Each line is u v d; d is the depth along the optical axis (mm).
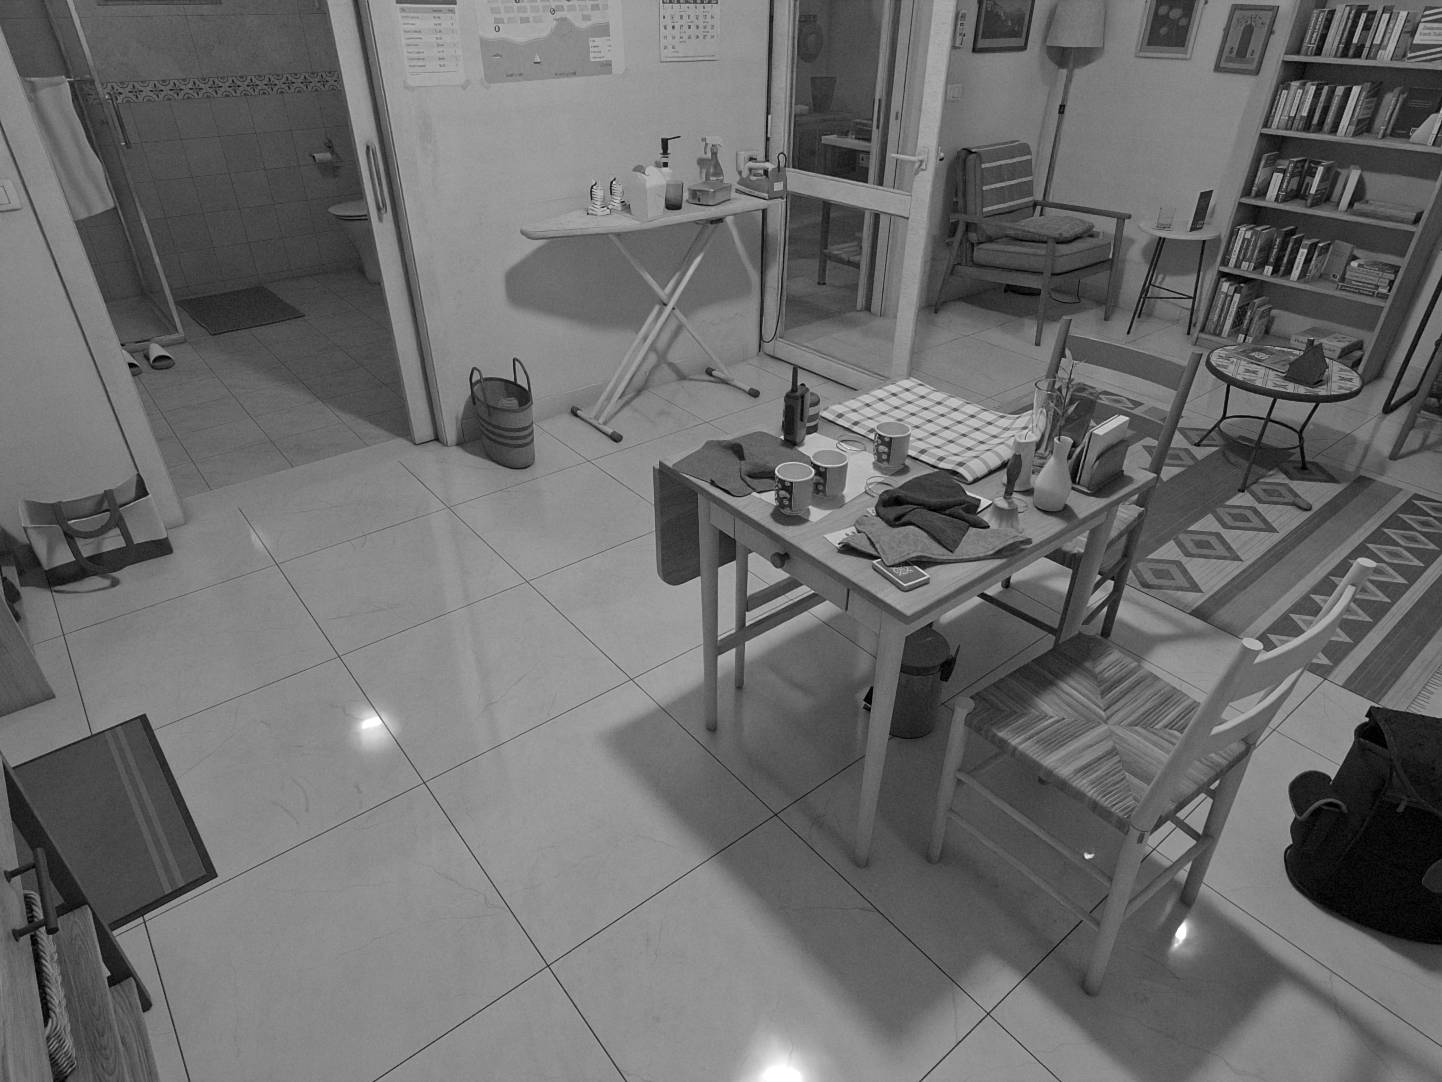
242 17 4946
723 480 1837
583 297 3758
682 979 1716
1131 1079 1565
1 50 2325
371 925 1810
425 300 3323
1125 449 1849
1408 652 2560
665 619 2678
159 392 4110
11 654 2262
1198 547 3028
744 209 3588
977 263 4899
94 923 1512
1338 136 3932
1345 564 2945
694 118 3725
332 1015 1653
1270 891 1890
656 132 3641
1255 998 1691
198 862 1928
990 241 4944
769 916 1833
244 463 3518
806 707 2359
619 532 3096
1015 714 1691
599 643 2580
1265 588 2826
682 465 1907
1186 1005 1678
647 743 2244
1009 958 1757
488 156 3252
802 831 2016
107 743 2224
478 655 2531
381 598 2760
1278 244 4270
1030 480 1826
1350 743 2258
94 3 4540
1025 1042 1618
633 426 3828
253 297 5306
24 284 2569
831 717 2327
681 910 1843
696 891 1882
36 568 2889
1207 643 2596
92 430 2833
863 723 2309
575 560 2946
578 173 3503
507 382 3562
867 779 1782
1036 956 1761
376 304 5227
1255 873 1928
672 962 1746
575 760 2194
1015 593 2802
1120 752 1609
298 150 5395
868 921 1824
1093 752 1609
